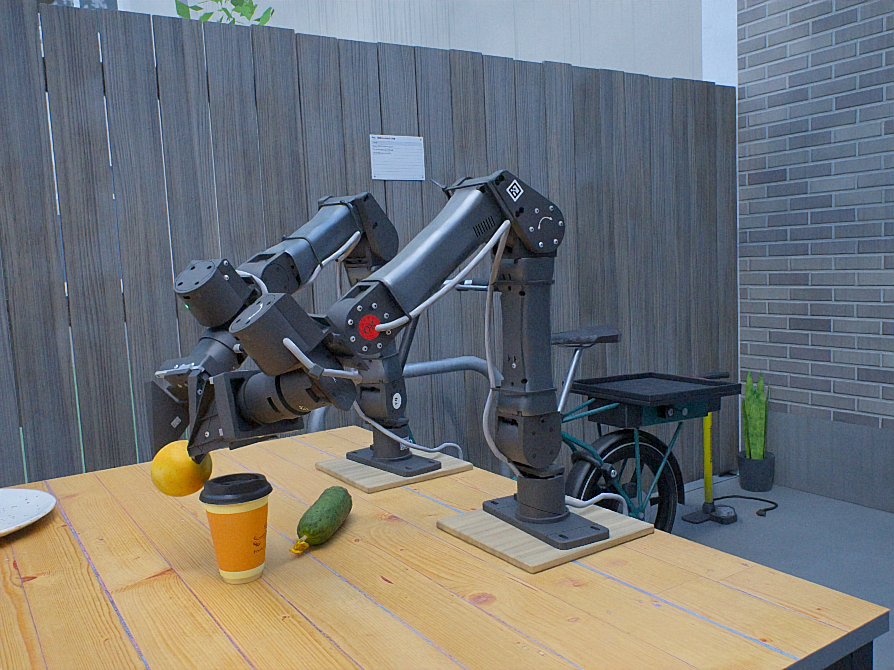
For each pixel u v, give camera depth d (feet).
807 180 11.105
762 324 11.951
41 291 6.930
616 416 8.323
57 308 7.008
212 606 2.697
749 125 11.807
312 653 2.339
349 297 2.793
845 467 11.040
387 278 2.701
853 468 10.941
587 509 3.412
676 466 9.086
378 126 8.640
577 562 2.926
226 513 2.804
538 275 3.057
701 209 11.639
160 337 7.510
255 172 7.917
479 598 2.659
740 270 12.189
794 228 11.346
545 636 2.374
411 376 8.284
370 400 4.176
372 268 4.017
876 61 10.140
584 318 10.492
